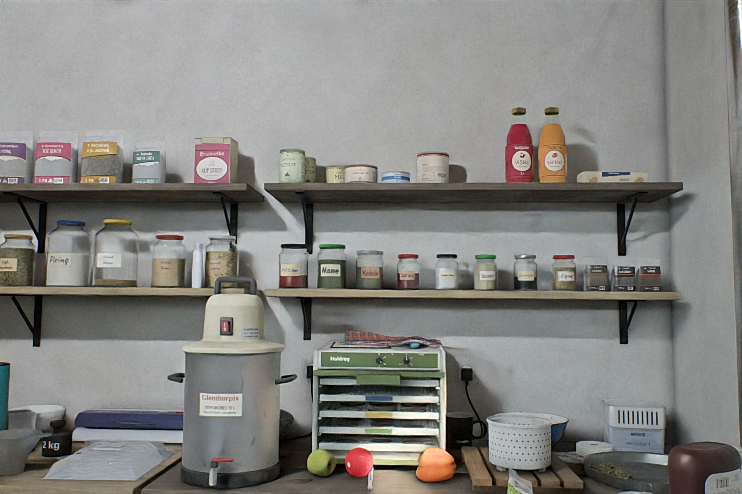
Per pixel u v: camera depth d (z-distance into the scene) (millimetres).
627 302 2093
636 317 2088
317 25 2229
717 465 859
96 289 1951
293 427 2122
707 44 1841
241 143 2210
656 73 2148
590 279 1990
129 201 2190
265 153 2202
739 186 218
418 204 2158
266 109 2215
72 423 2164
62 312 2197
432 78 2190
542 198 2051
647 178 1978
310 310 2144
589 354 2087
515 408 2086
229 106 2223
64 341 2189
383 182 1974
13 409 2055
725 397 1728
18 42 2286
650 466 1732
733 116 221
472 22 2198
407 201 2135
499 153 2157
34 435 1678
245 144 2209
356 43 2216
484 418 2089
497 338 2107
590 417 2070
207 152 2054
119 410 2069
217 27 2249
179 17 2260
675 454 881
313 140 2196
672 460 882
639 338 2082
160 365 2163
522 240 2129
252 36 2239
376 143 2183
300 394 2129
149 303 2183
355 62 2210
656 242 2103
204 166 2052
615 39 2166
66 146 2076
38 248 2214
